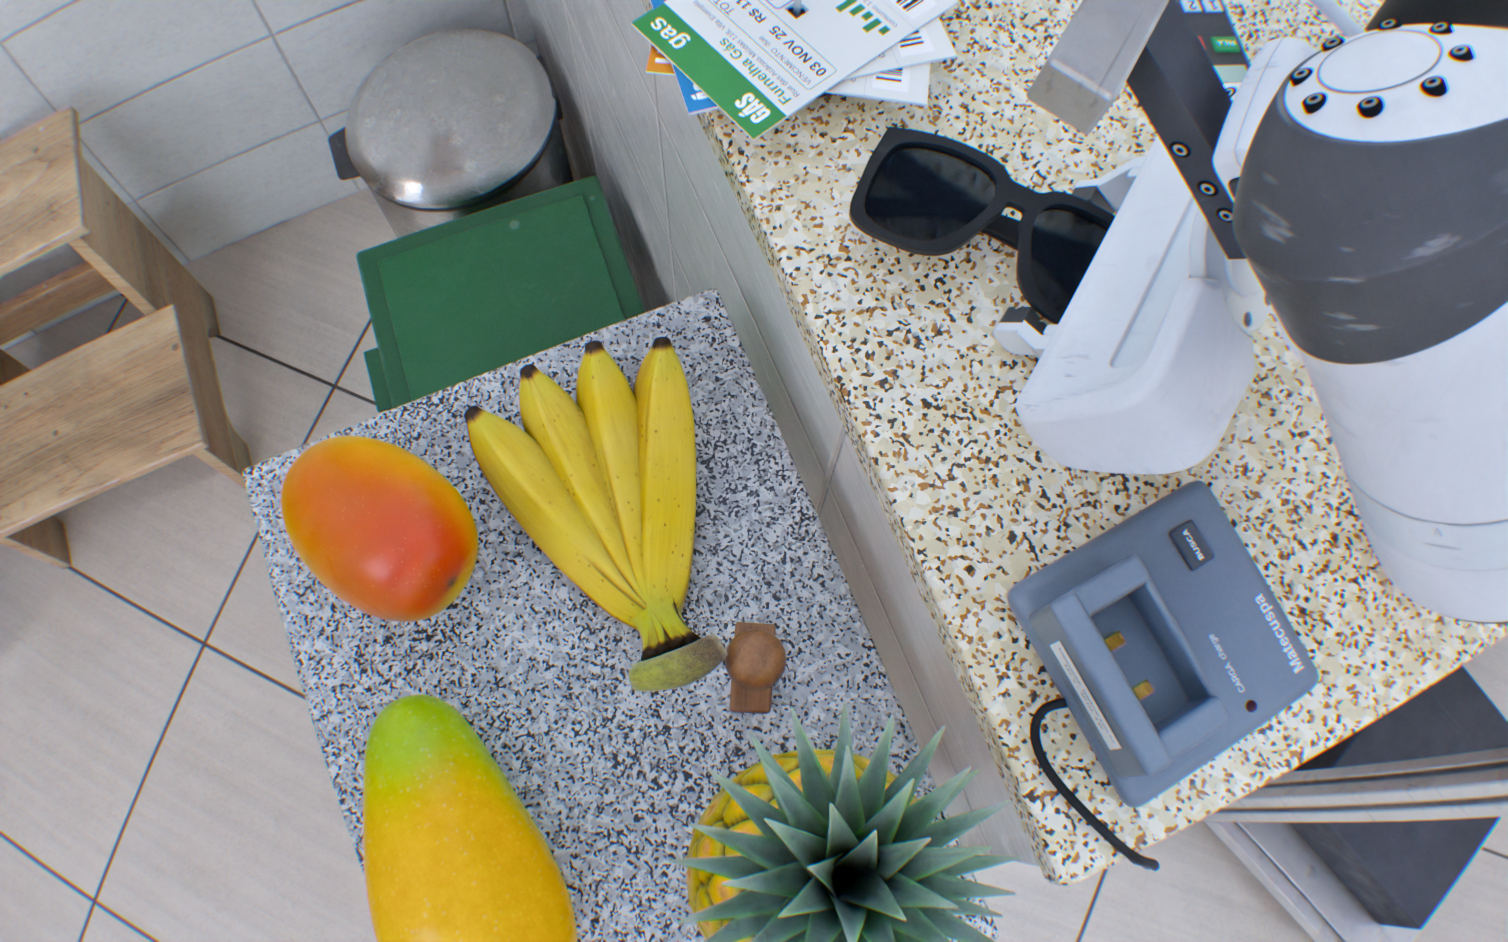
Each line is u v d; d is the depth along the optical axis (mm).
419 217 1263
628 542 571
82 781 1396
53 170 1110
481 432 575
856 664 597
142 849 1371
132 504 1514
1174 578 458
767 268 620
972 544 483
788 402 713
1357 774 918
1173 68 344
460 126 1219
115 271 1219
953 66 556
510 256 1108
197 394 1389
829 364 509
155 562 1489
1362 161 214
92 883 1354
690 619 604
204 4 1171
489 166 1219
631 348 650
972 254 523
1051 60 326
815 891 332
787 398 711
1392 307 219
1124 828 447
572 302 1092
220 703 1432
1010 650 469
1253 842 1244
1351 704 460
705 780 579
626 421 590
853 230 527
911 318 514
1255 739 457
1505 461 234
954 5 538
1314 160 225
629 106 886
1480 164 197
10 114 1161
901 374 506
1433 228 204
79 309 1595
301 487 558
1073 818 448
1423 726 1171
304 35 1299
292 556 614
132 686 1437
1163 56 340
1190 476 491
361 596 541
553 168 1317
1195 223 408
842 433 596
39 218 1091
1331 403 269
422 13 1356
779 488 625
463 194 1222
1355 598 474
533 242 1112
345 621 604
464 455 631
